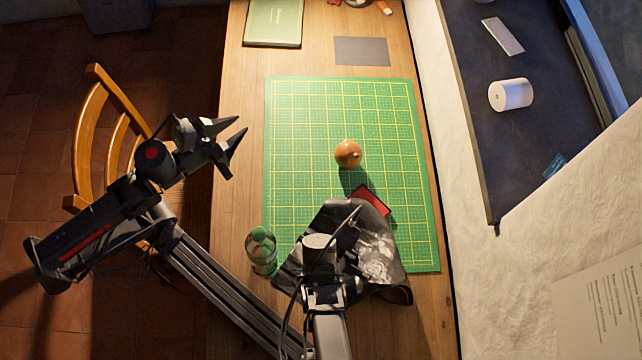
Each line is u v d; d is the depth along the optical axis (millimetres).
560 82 1003
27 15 2292
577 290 557
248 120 1214
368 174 1162
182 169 796
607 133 510
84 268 827
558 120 951
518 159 897
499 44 1038
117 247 831
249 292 979
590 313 523
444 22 1059
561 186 620
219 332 976
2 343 1573
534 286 692
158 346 1638
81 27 2309
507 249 796
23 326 1614
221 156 798
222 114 1218
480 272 914
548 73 1012
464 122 1000
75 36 2279
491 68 1000
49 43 2254
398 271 970
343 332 652
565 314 582
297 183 1139
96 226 747
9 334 1593
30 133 2000
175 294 1730
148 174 737
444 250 1089
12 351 1564
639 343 422
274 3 1384
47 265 723
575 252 580
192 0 2364
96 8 2029
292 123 1214
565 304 584
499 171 882
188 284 1751
